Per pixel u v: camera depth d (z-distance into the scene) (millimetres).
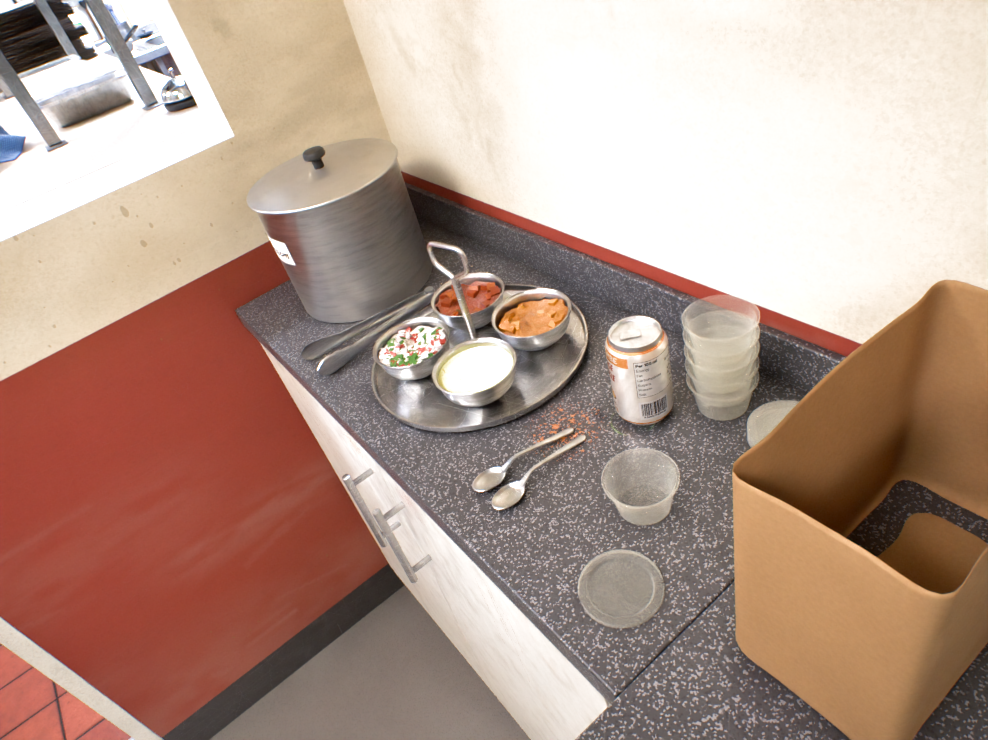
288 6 1067
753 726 508
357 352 996
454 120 1041
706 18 604
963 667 484
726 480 680
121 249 1064
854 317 655
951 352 531
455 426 815
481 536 700
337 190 959
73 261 1032
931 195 535
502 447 789
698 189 723
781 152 619
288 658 1646
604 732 529
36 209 1044
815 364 710
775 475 465
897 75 506
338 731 1538
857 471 568
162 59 4221
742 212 693
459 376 845
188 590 1395
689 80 655
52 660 1276
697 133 683
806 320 705
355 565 1655
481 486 748
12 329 1021
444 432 833
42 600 1219
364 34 1117
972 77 469
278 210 960
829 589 404
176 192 1078
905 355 518
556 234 990
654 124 722
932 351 542
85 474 1173
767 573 449
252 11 1040
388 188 1000
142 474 1234
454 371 855
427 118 1104
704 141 681
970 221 522
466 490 752
